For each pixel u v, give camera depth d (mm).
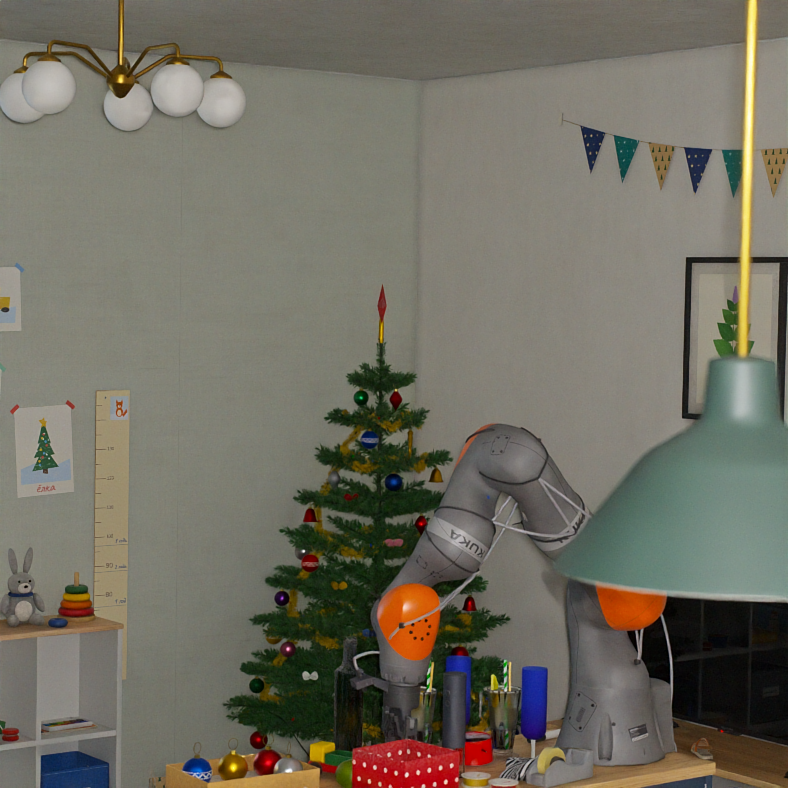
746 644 6136
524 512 4270
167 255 7097
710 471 1755
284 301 7402
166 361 7116
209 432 7237
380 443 6888
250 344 7323
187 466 7189
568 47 6622
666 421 6712
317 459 6805
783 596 1679
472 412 7511
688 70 6608
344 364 7577
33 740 6549
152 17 6078
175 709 7210
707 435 1797
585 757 4242
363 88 7566
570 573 1788
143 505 7090
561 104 7097
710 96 6532
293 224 7408
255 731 6689
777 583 1685
